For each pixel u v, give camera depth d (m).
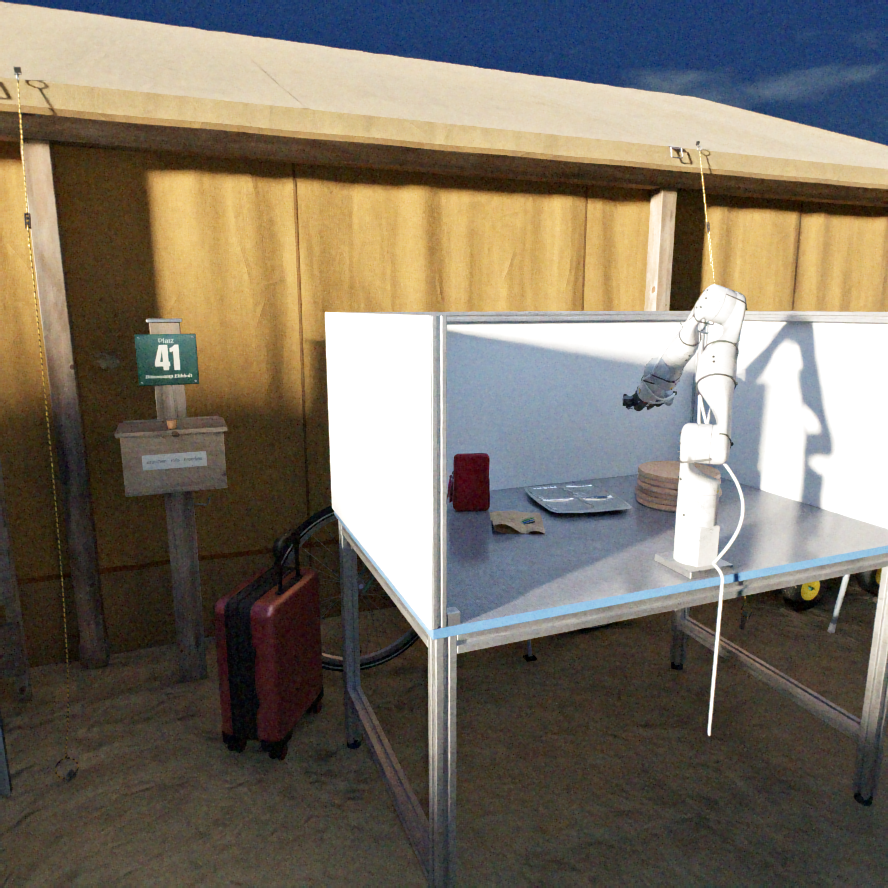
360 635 2.995
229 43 4.423
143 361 2.346
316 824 1.901
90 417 2.640
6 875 1.733
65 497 2.555
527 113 3.454
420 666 2.735
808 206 3.767
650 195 3.373
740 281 3.685
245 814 1.938
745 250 3.655
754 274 3.702
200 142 2.498
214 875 1.729
